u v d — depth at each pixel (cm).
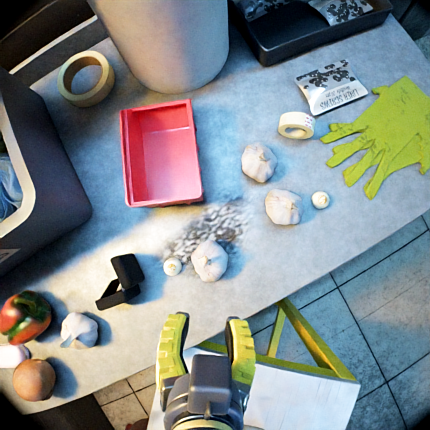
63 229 38.6
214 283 39.8
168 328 21.0
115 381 38.8
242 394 15.6
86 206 39.4
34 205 26.7
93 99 42.0
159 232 40.9
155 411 44.9
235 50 43.4
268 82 42.6
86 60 42.9
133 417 120.8
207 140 42.0
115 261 34.7
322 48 42.9
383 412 115.8
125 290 34.8
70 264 40.9
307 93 40.6
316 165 40.9
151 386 122.2
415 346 118.6
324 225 40.0
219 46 37.2
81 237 41.3
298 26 43.1
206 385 12.3
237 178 41.2
